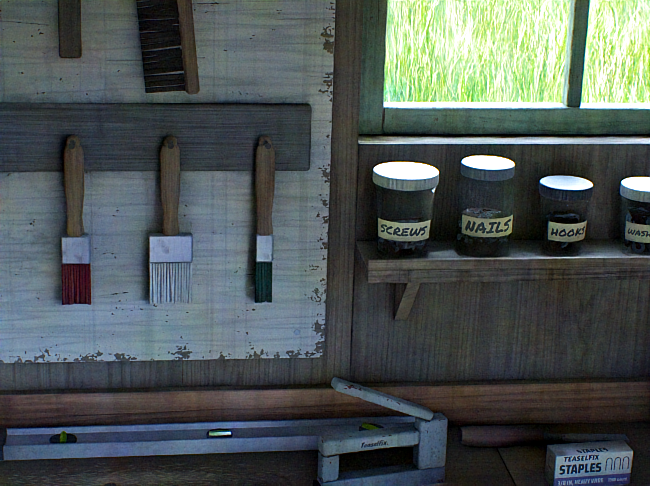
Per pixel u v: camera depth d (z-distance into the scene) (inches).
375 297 81.46
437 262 75.94
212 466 78.03
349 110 77.89
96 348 79.78
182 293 77.20
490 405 83.47
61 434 79.29
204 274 79.17
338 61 76.97
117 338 79.74
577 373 84.46
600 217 81.55
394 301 81.67
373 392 74.15
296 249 79.34
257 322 80.42
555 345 83.72
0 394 79.83
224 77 75.88
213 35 75.12
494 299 82.36
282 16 75.24
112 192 77.11
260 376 82.15
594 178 80.77
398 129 80.39
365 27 78.37
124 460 78.38
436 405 83.06
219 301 79.76
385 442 75.02
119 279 78.68
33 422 80.46
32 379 80.58
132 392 80.65
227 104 75.89
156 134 75.62
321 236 79.28
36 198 76.73
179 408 81.23
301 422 81.87
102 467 77.53
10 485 75.32
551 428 83.81
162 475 76.80
